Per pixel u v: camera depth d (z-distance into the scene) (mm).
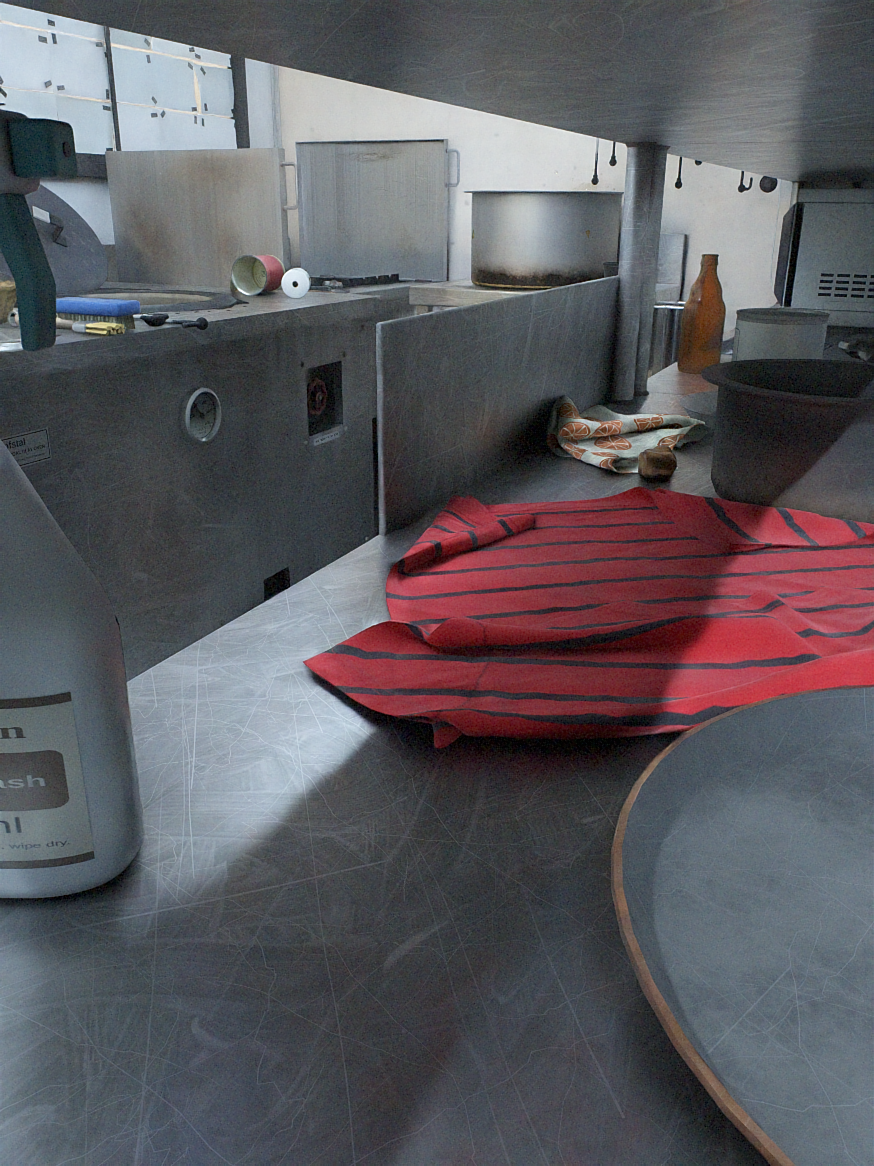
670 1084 288
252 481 1982
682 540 757
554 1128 273
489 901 363
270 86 3220
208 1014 311
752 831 398
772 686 476
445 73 597
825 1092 280
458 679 521
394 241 3186
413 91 691
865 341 1670
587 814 416
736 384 795
